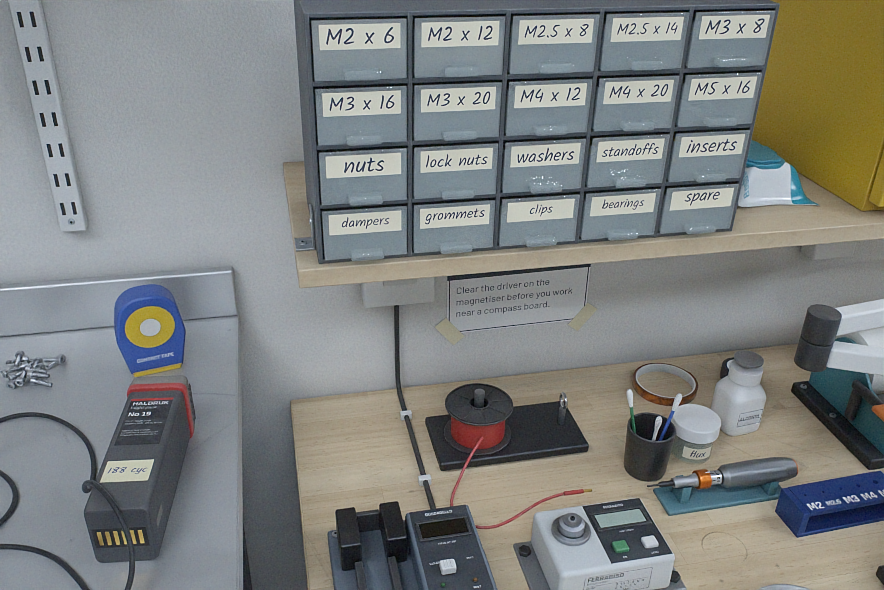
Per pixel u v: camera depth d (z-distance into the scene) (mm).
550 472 941
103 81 821
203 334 923
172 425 695
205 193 900
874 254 1151
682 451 978
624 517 810
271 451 1090
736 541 854
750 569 822
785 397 1078
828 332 752
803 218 794
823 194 849
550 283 1054
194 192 897
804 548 848
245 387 1032
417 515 814
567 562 760
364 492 906
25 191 857
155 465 648
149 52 817
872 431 970
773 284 1137
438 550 774
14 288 886
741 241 763
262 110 869
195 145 872
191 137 867
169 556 641
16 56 793
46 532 660
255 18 823
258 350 1011
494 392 971
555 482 927
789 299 1157
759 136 967
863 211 812
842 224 783
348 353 1041
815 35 855
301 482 918
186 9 806
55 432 769
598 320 1102
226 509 686
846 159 825
